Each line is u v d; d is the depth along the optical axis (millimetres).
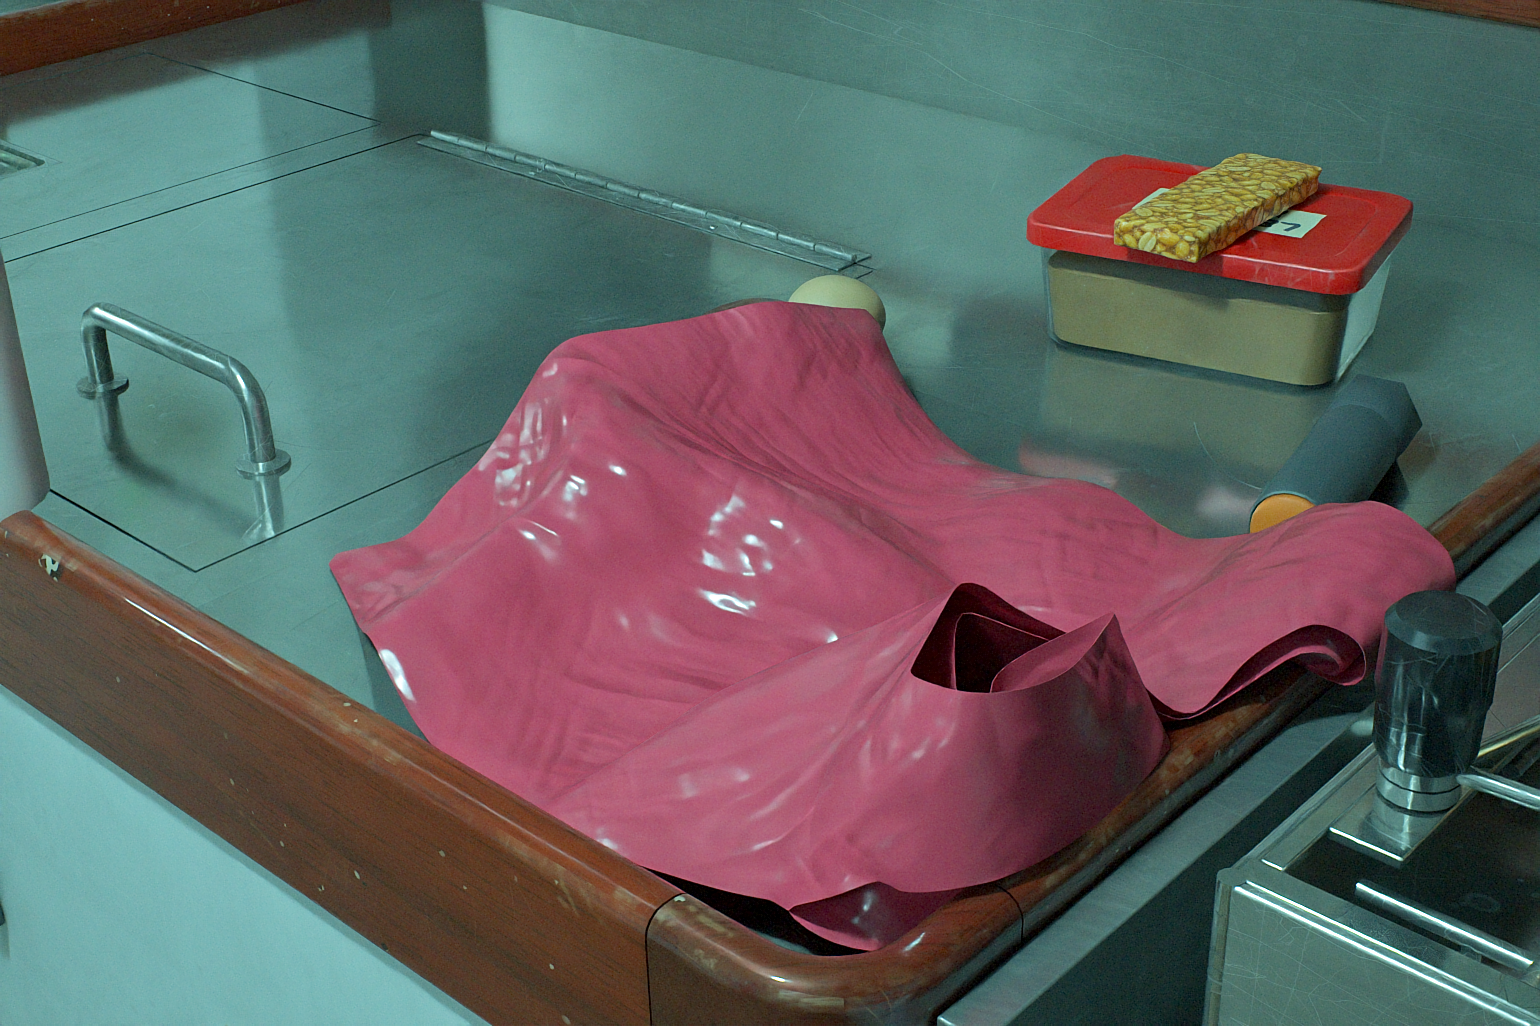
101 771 786
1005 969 551
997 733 549
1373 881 584
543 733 696
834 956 537
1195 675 644
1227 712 631
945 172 1212
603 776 645
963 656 640
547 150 1267
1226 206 917
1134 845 595
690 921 549
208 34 1537
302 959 722
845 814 568
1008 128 1284
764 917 611
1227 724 627
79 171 1255
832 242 1113
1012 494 812
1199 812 610
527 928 596
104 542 830
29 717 818
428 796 609
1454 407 911
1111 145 1244
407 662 711
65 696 773
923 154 1242
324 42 1508
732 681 721
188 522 844
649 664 733
